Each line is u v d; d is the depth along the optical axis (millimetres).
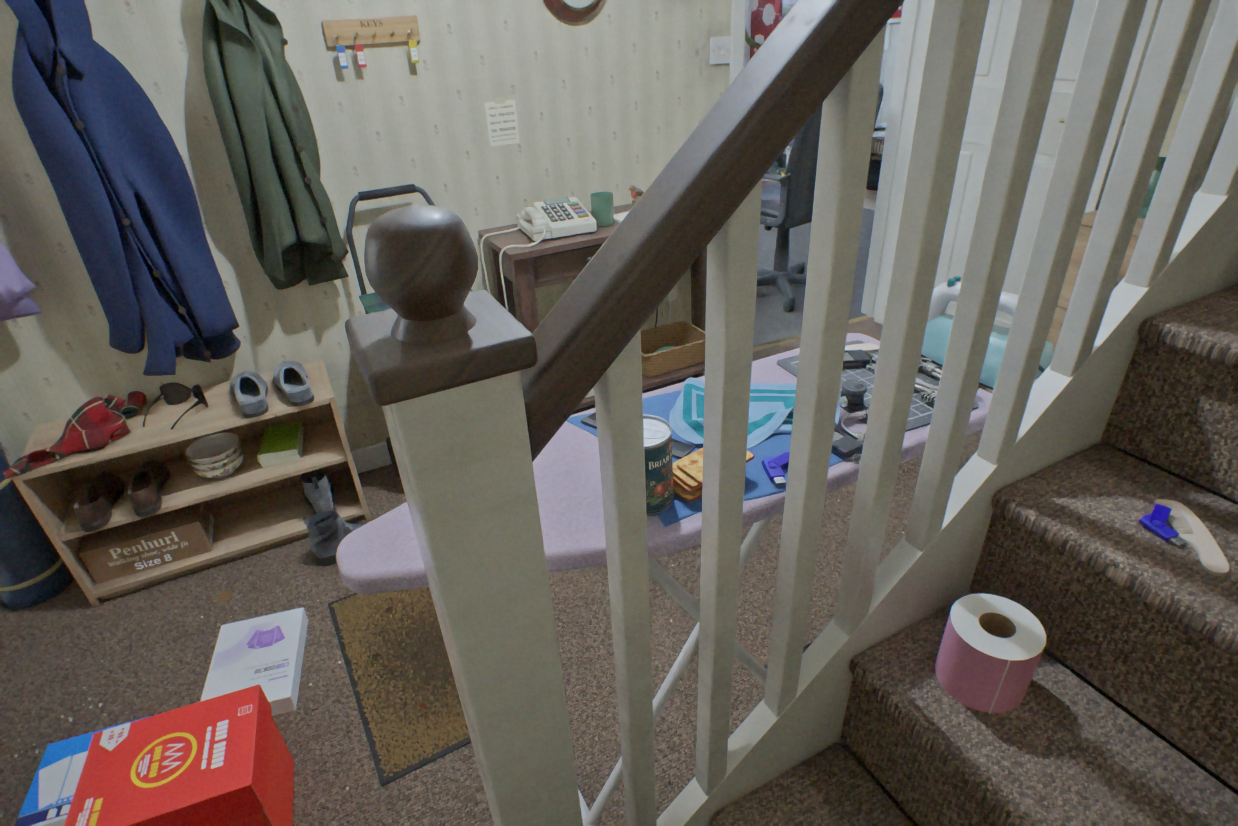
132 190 1699
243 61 1697
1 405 1885
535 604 580
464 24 1997
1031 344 811
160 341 1832
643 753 817
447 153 2136
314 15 1822
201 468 1964
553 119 2240
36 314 1831
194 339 1917
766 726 938
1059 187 730
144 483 2002
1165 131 745
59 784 1418
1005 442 885
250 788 1191
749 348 602
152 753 1246
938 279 2983
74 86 1578
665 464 788
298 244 1967
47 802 1384
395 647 1760
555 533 799
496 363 450
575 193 2389
